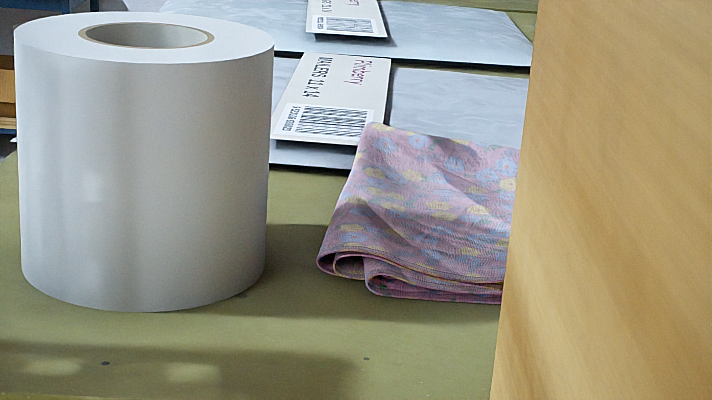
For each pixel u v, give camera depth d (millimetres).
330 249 491
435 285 478
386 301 473
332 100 735
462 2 1283
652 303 177
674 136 171
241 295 469
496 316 467
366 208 548
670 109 174
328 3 1077
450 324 456
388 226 529
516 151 626
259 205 472
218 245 452
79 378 392
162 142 425
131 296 444
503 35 1016
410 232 528
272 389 394
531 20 1197
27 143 443
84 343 418
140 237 436
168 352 415
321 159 636
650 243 180
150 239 437
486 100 781
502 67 940
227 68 429
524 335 289
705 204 154
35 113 434
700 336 153
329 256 509
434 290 482
